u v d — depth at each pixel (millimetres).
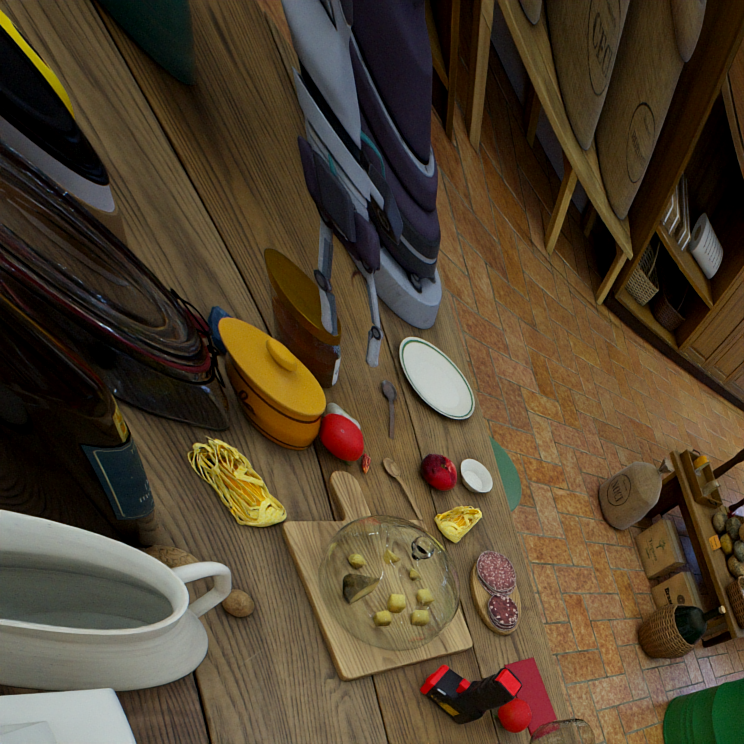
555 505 2308
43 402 397
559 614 2099
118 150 697
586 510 2478
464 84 2601
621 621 2415
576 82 2623
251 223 768
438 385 920
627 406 3170
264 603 598
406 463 817
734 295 3613
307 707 598
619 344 3341
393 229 669
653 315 3582
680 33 2688
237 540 600
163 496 573
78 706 362
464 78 2609
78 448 426
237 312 706
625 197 2924
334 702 623
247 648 571
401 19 763
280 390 608
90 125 690
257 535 617
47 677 420
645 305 3526
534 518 2167
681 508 2625
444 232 2270
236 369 608
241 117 816
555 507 2303
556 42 2607
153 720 504
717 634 3128
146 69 754
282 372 609
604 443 2811
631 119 2776
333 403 715
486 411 2147
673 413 3699
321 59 572
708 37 2835
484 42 2435
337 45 573
